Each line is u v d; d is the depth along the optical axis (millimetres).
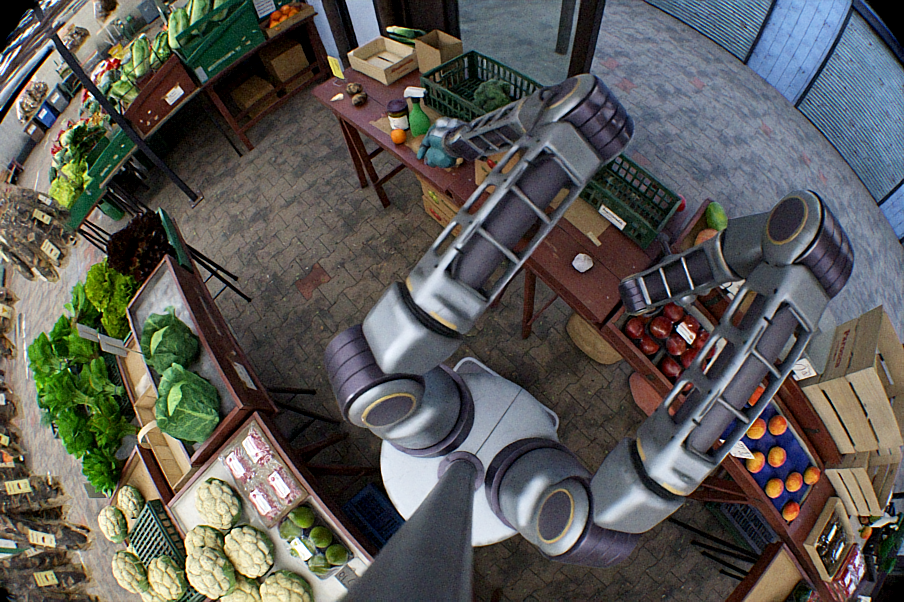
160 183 2634
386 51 1586
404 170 2368
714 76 2666
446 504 258
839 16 982
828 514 702
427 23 1506
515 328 1997
